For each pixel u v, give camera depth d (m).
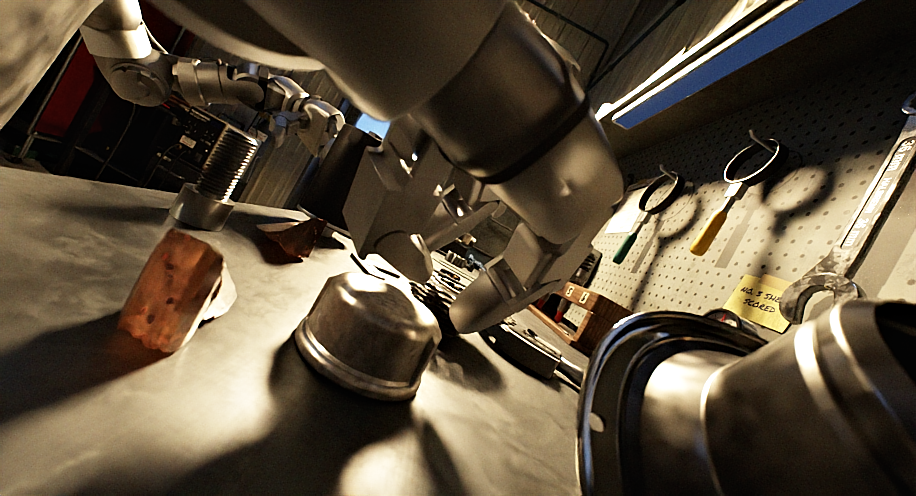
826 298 0.458
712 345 0.118
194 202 0.199
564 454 0.169
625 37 2.963
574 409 0.253
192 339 0.107
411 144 0.103
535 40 0.076
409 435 0.118
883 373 0.054
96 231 0.139
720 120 0.882
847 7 0.495
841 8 0.500
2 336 0.076
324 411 0.107
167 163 2.126
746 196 0.674
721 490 0.068
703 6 1.525
